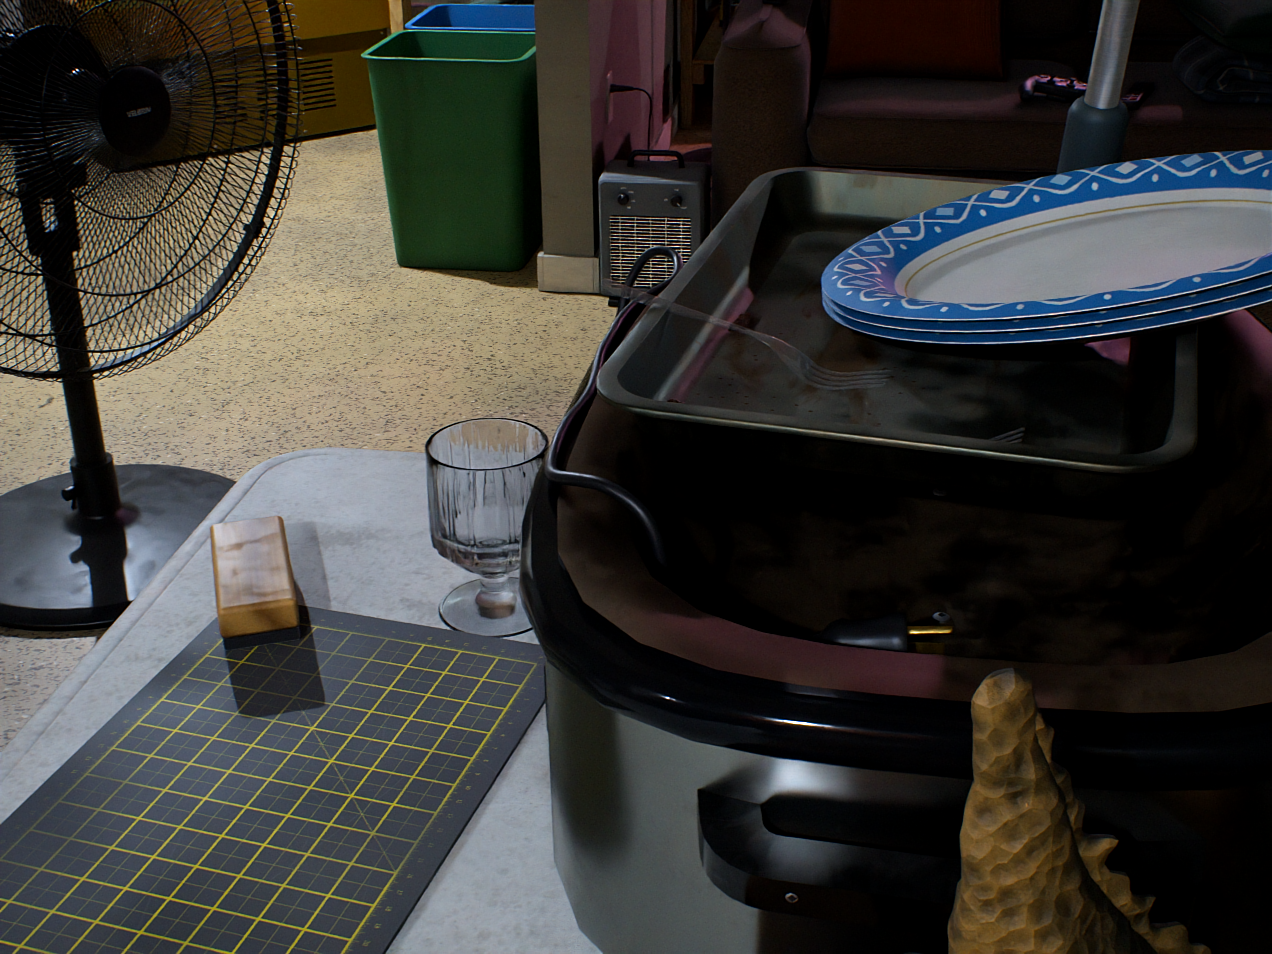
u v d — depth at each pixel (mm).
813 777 603
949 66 3663
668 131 4854
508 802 869
